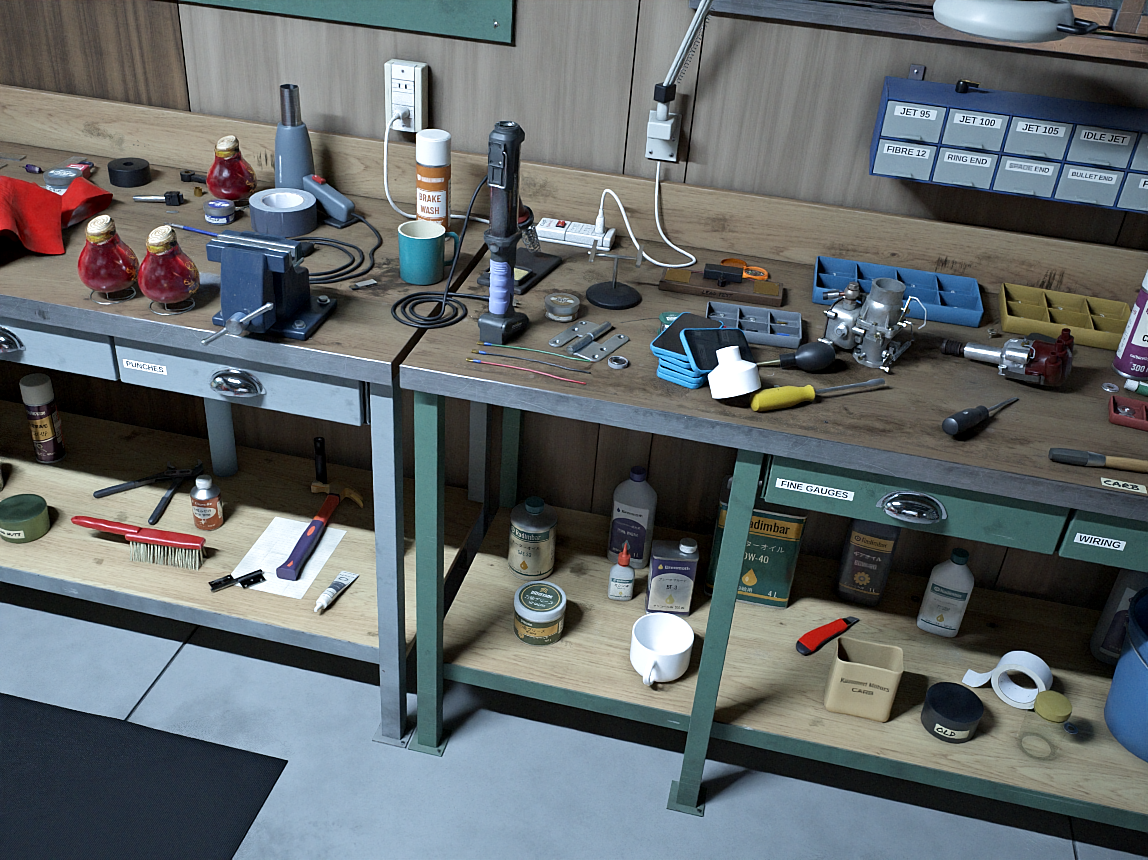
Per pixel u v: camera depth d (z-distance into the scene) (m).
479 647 2.204
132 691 2.313
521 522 2.317
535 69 2.117
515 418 2.462
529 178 2.210
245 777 2.147
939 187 2.062
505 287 1.777
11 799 2.069
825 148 2.072
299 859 2.008
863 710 2.104
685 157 2.140
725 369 1.675
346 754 2.214
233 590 2.294
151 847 2.005
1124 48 1.859
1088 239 2.051
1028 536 1.678
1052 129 1.832
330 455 2.714
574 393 1.706
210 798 2.101
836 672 2.072
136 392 2.748
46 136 2.406
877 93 2.002
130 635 2.447
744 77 2.038
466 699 2.358
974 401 1.769
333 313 1.871
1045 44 1.882
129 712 2.268
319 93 2.238
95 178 2.296
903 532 2.464
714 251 2.199
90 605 2.517
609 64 2.081
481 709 2.337
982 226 2.077
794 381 1.784
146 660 2.388
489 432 2.527
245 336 1.784
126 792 2.099
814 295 2.022
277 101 2.267
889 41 1.953
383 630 2.097
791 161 2.098
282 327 1.786
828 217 2.117
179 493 2.554
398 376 1.823
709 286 2.018
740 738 2.089
